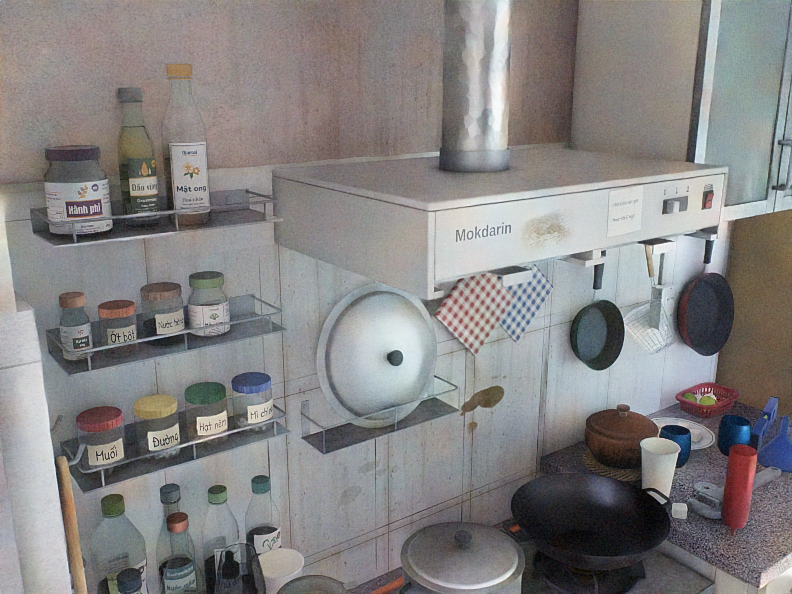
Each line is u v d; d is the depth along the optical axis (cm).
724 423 206.8
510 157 162.4
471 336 178.4
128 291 132.7
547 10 176.0
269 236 146.2
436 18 158.8
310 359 157.9
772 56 171.5
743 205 177.0
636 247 212.7
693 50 158.3
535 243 121.7
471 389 187.2
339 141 151.9
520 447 202.8
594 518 178.0
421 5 155.9
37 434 63.8
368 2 148.8
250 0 135.1
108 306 123.8
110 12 122.3
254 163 142.4
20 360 61.7
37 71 118.2
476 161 138.2
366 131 155.0
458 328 175.4
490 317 180.7
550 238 123.4
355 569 178.1
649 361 228.5
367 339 157.9
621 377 222.1
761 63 169.6
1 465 59.1
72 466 130.6
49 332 125.6
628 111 173.1
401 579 178.7
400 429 164.1
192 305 131.8
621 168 144.9
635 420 197.5
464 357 183.4
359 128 153.9
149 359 124.1
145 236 119.3
